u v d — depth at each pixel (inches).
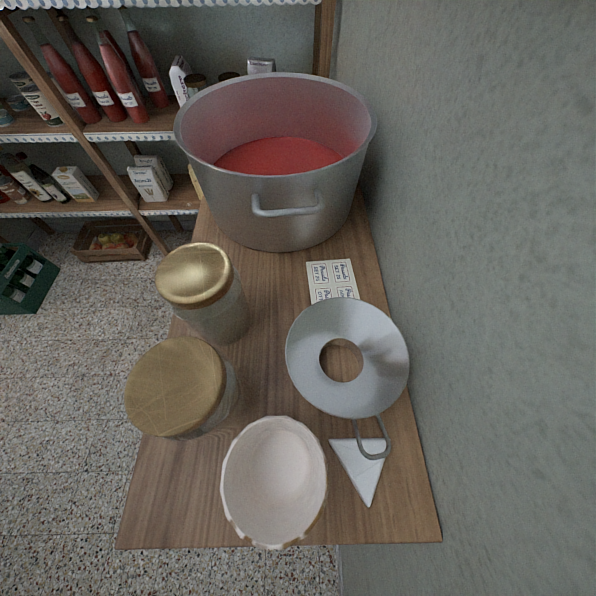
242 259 16.42
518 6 6.14
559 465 5.40
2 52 37.12
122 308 57.00
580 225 4.91
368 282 15.45
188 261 10.19
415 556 12.19
